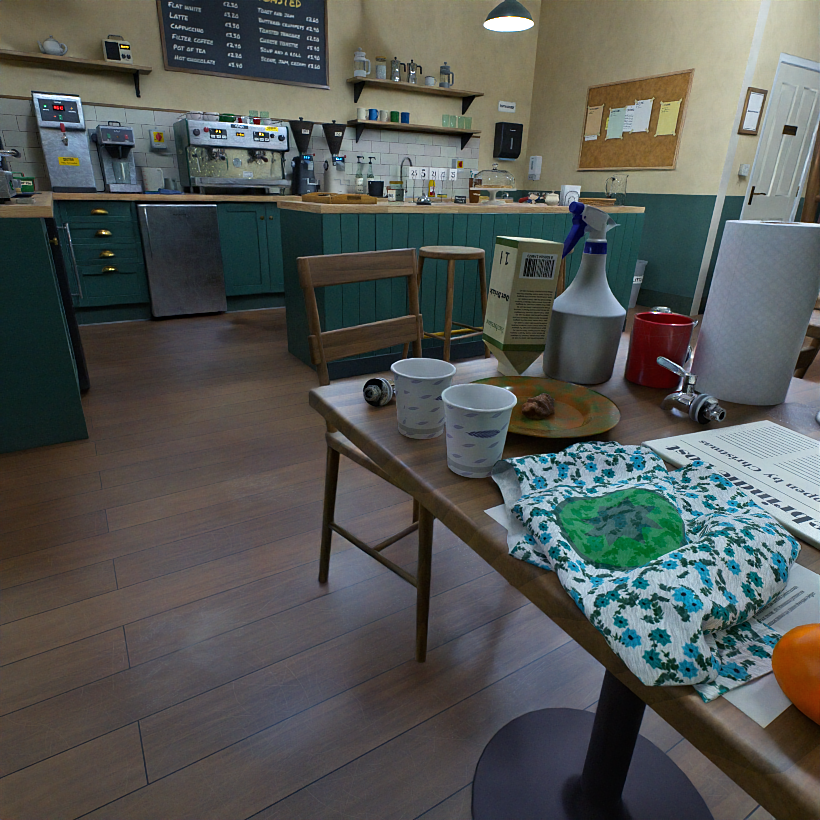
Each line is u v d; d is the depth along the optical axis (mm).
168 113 4202
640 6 4662
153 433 2300
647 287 5081
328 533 1400
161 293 4051
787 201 4999
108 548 1576
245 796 949
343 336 1281
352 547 1608
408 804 943
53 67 3770
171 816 916
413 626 1325
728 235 704
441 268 3116
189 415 2485
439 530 1699
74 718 1078
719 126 4289
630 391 768
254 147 4091
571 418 659
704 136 4400
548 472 513
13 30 3604
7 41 3607
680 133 4539
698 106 4399
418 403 585
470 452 514
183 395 2715
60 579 1450
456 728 1078
